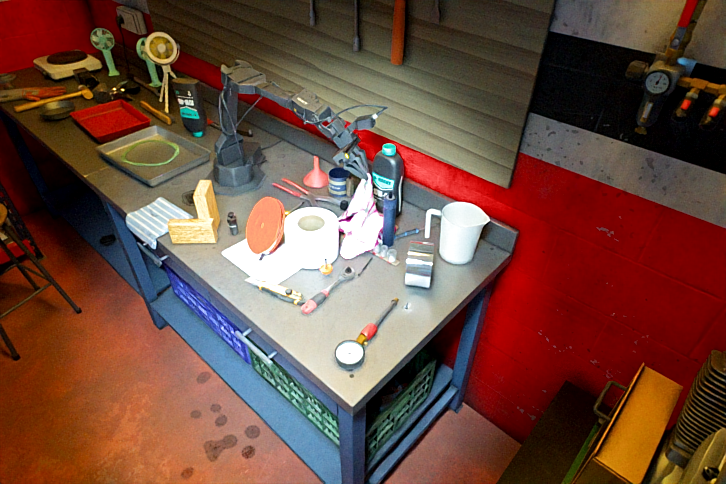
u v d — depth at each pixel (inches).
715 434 31.69
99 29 91.52
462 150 52.31
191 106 71.95
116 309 92.01
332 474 60.96
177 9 79.18
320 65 61.60
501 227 53.46
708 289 41.76
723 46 33.18
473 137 50.50
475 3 43.38
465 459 69.80
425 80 51.28
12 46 98.74
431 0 46.29
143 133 74.59
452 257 52.23
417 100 53.33
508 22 42.13
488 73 45.79
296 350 43.46
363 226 52.56
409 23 49.26
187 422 73.87
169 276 81.89
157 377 80.16
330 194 63.55
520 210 51.54
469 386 73.76
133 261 77.55
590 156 43.39
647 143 39.55
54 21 102.23
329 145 68.02
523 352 61.77
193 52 82.23
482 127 49.14
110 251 94.63
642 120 36.59
